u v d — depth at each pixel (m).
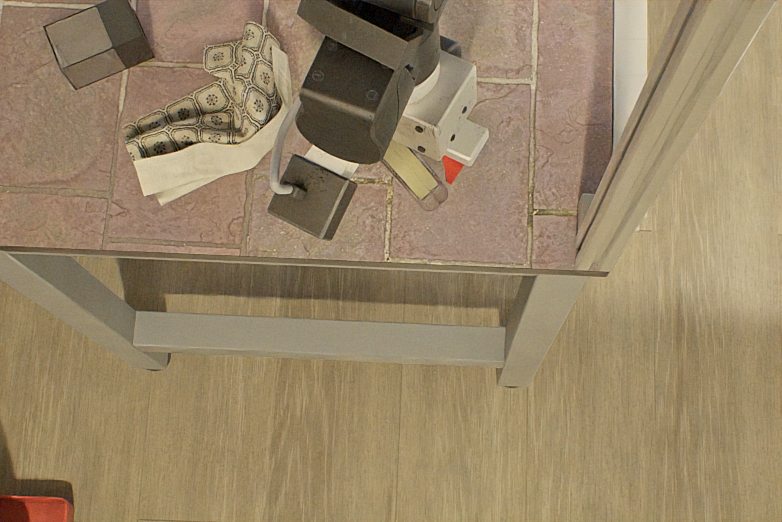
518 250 0.982
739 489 1.667
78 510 1.686
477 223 0.989
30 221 1.000
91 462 1.703
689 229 1.763
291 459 1.695
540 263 0.978
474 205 0.993
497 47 1.028
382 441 1.698
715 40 0.559
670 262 1.751
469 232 0.987
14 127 1.022
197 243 0.991
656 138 0.670
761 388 1.701
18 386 1.733
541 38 1.029
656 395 1.703
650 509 1.663
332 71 0.668
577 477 1.677
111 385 1.730
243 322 1.519
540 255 0.980
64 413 1.721
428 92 0.772
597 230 0.858
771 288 1.737
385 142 0.694
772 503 1.661
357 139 0.692
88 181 1.008
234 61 1.020
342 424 1.706
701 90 0.603
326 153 0.740
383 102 0.672
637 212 0.810
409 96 0.712
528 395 1.708
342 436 1.701
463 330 1.508
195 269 1.770
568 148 1.003
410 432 1.700
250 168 1.003
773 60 1.827
